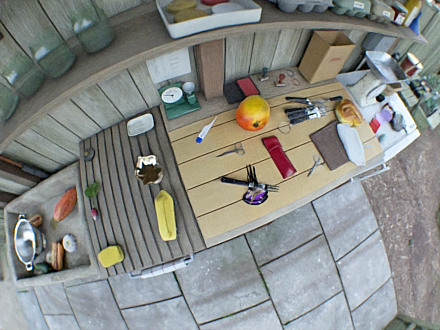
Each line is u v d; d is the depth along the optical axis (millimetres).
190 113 698
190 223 578
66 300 1164
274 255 1339
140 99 646
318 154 642
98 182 620
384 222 1374
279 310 1196
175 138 665
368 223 1377
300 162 633
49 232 694
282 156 620
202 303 1230
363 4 261
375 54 575
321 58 600
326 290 1225
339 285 1228
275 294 1241
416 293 1074
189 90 635
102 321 1134
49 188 655
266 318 1180
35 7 162
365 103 738
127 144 663
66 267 646
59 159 701
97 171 633
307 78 743
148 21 284
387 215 1391
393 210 1398
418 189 1459
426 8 390
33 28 205
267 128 673
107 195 605
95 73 242
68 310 1130
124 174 628
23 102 241
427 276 1115
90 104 542
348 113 637
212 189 608
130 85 561
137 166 563
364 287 1196
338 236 1360
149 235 566
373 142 659
